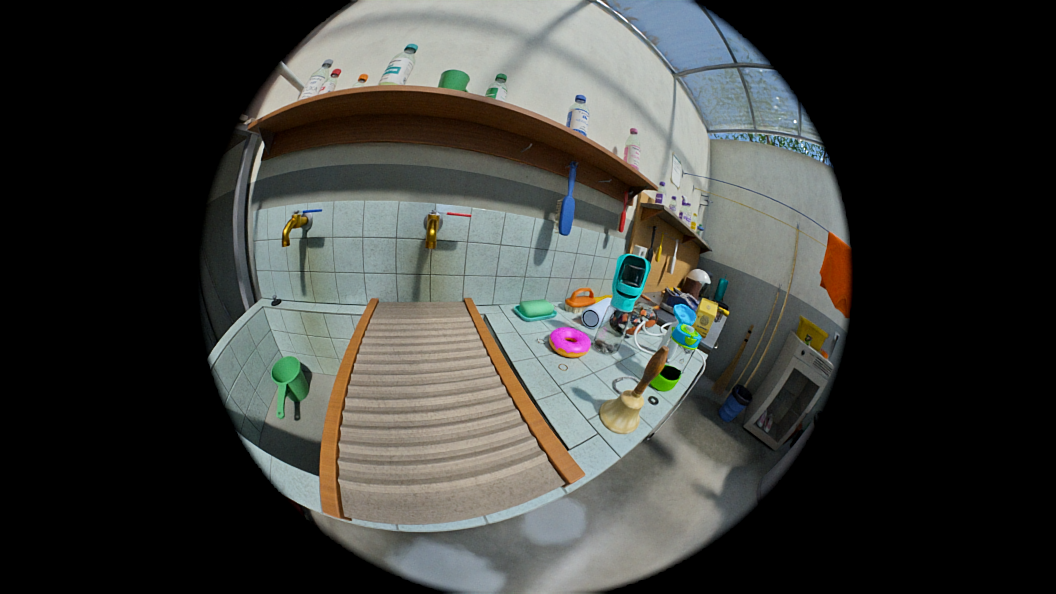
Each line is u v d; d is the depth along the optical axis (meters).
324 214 0.302
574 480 0.129
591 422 0.244
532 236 0.600
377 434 0.135
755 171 0.727
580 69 0.433
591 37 0.357
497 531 0.271
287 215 0.229
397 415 0.174
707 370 1.299
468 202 0.490
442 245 0.490
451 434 0.179
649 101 0.615
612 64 0.457
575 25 0.305
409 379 0.245
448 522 0.066
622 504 0.372
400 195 0.402
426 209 0.439
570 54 0.389
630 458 0.652
